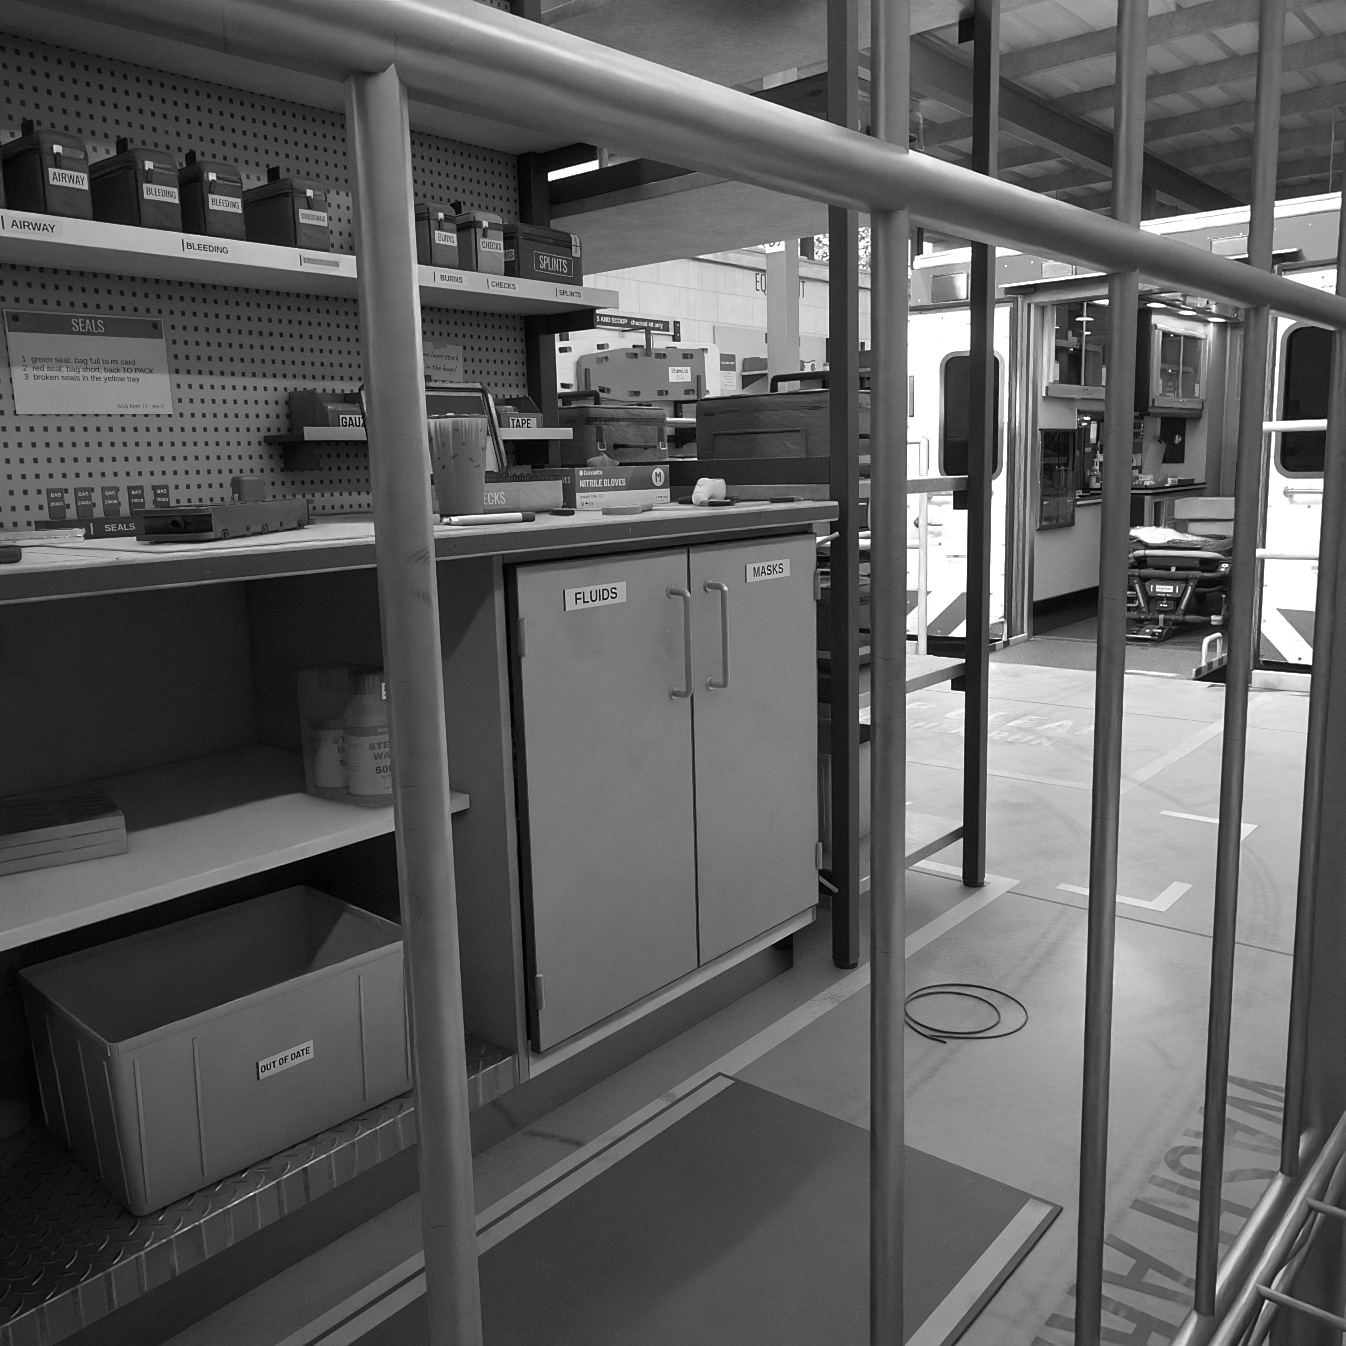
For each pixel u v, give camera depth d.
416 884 0.119
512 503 1.840
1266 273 0.301
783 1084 1.868
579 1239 1.500
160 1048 1.318
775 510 1.958
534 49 0.117
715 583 1.878
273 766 1.864
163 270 1.807
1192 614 6.765
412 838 0.118
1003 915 2.526
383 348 0.110
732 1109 1.791
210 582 1.212
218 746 1.973
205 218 1.724
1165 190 9.908
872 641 0.185
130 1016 1.586
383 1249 1.499
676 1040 2.020
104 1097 1.323
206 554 1.205
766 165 0.147
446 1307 0.127
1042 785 3.504
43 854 1.403
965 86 7.147
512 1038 1.691
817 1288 1.399
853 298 2.084
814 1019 2.080
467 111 0.119
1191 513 7.006
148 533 1.318
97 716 1.816
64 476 1.801
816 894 2.227
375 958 1.514
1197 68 7.713
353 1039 1.508
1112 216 0.239
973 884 2.693
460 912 1.728
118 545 1.302
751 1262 1.448
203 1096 1.365
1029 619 6.290
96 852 1.432
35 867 1.397
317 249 1.862
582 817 1.717
